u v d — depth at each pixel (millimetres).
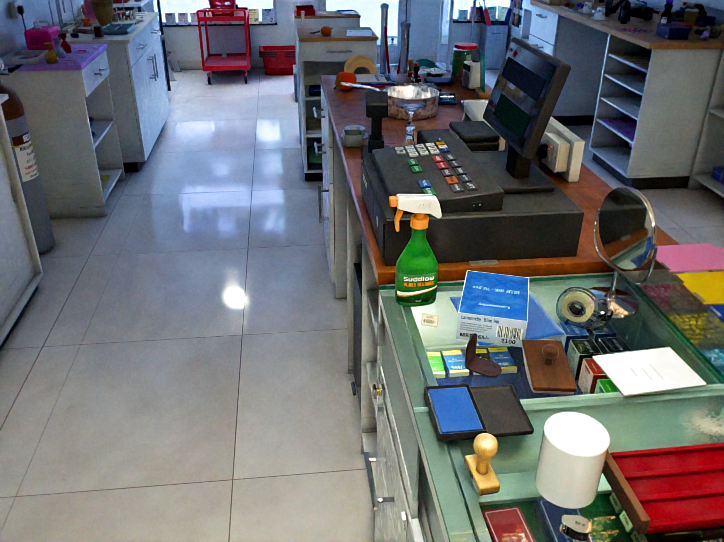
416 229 1226
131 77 4131
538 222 1388
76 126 3540
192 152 4782
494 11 7251
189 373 2528
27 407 2349
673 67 3841
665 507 853
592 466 826
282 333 2768
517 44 1505
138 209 3884
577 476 832
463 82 2774
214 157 4689
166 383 2474
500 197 1377
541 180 1510
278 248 3452
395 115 2357
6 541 1851
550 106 1326
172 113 5675
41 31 3597
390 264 1395
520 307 1187
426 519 1079
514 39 1529
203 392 2430
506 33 7116
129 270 3236
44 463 2113
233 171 4444
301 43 3822
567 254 1434
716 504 857
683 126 4028
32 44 3616
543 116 1335
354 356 2419
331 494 2012
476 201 1372
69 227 3663
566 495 850
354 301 2310
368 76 2904
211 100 6058
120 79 4127
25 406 2353
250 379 2498
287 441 2210
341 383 2481
